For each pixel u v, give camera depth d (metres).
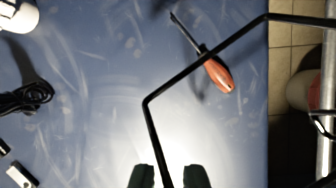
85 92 0.291
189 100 0.295
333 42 0.227
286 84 1.104
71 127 0.299
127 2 0.271
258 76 0.291
